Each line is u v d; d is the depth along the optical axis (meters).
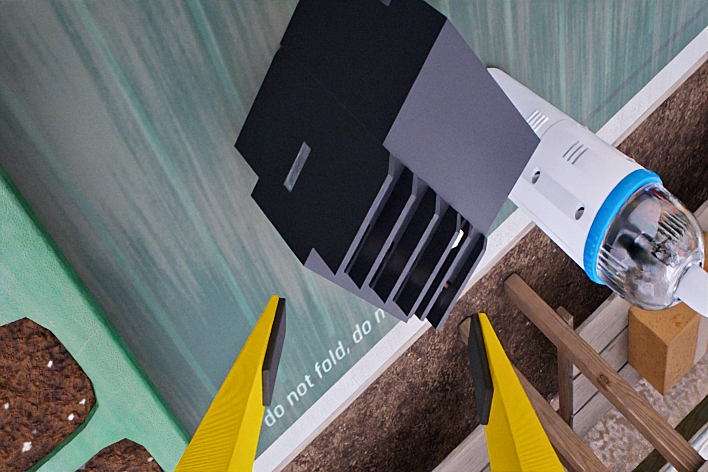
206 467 0.121
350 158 0.246
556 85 0.393
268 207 0.279
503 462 0.142
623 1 0.387
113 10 0.239
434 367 1.962
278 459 0.438
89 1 0.233
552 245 1.975
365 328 0.411
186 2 0.251
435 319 0.307
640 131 1.921
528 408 0.144
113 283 0.296
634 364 2.096
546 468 0.127
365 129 0.243
